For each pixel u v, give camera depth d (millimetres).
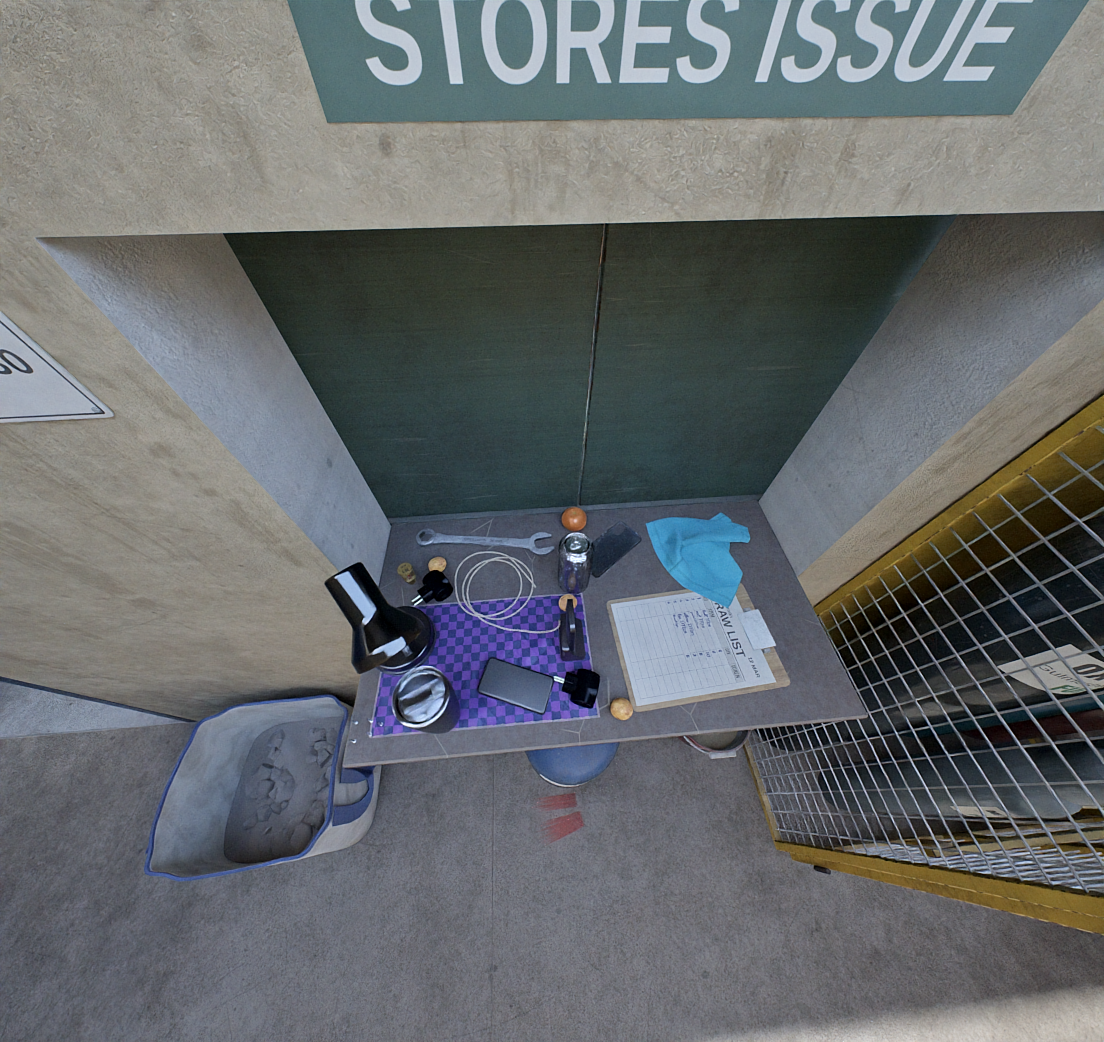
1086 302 430
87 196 285
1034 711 1120
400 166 286
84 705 1627
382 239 532
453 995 1156
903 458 651
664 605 879
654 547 975
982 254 523
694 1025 1124
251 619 874
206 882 1302
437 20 235
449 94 259
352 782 1233
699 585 909
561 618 798
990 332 520
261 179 286
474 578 923
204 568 693
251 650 1023
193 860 1160
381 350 658
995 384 518
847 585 973
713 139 289
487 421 797
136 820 1400
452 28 237
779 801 1439
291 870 1321
